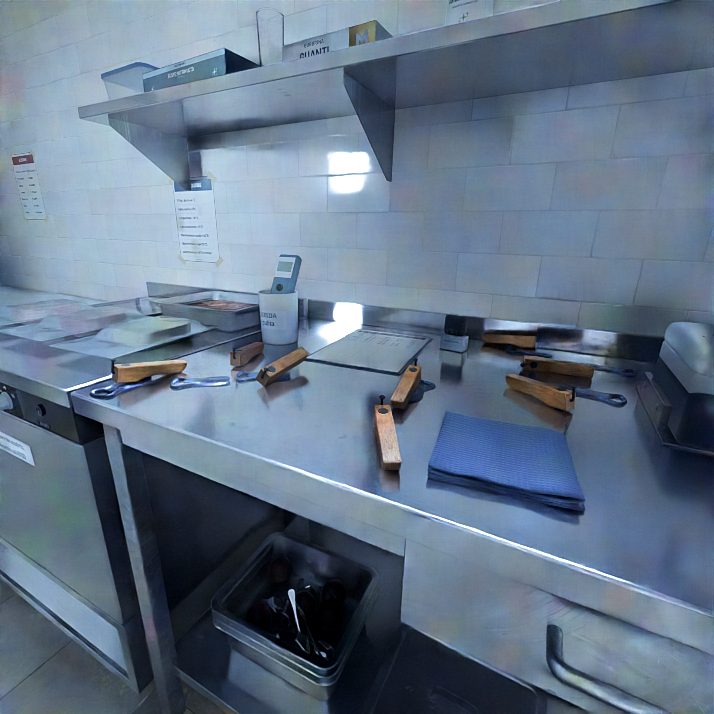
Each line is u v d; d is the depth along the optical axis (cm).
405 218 106.3
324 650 85.9
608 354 90.3
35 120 169.9
